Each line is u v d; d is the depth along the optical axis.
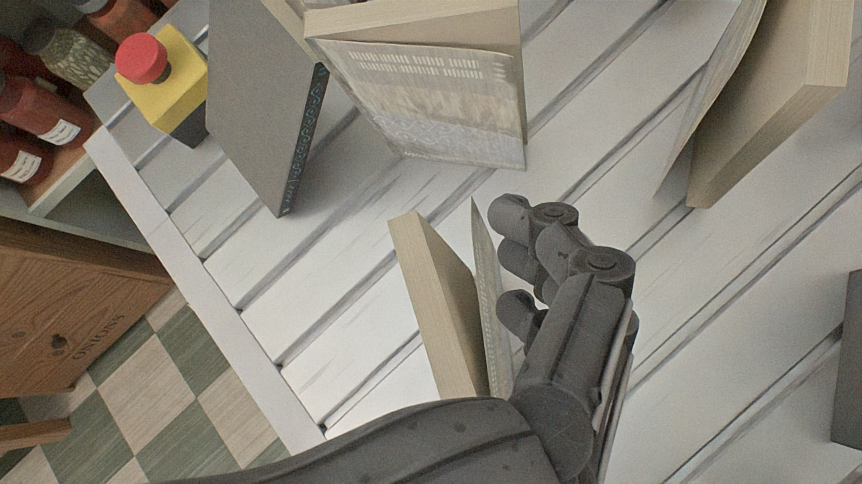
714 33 0.367
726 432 0.324
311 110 0.315
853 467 0.295
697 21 0.372
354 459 0.059
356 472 0.058
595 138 0.372
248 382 0.399
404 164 0.404
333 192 0.413
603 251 0.101
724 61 0.248
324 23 0.247
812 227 0.328
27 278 1.008
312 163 0.424
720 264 0.334
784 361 0.314
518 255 0.136
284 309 0.402
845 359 0.301
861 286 0.300
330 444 0.063
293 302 0.401
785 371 0.313
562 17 0.398
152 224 0.453
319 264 0.403
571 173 0.370
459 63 0.239
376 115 0.327
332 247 0.403
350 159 0.416
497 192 0.381
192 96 0.412
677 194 0.350
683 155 0.354
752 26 0.207
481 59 0.231
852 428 0.282
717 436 0.325
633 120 0.368
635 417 0.327
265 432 1.248
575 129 0.377
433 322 0.204
